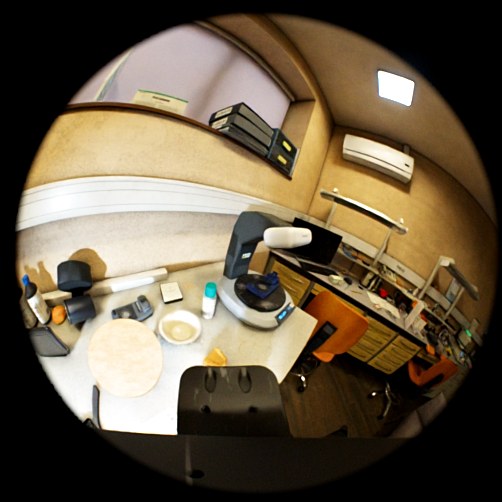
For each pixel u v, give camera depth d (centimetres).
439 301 56.9
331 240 123.5
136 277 42.0
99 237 26.4
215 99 43.0
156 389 16.0
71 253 16.9
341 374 92.7
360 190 119.7
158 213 43.4
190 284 57.5
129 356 13.8
